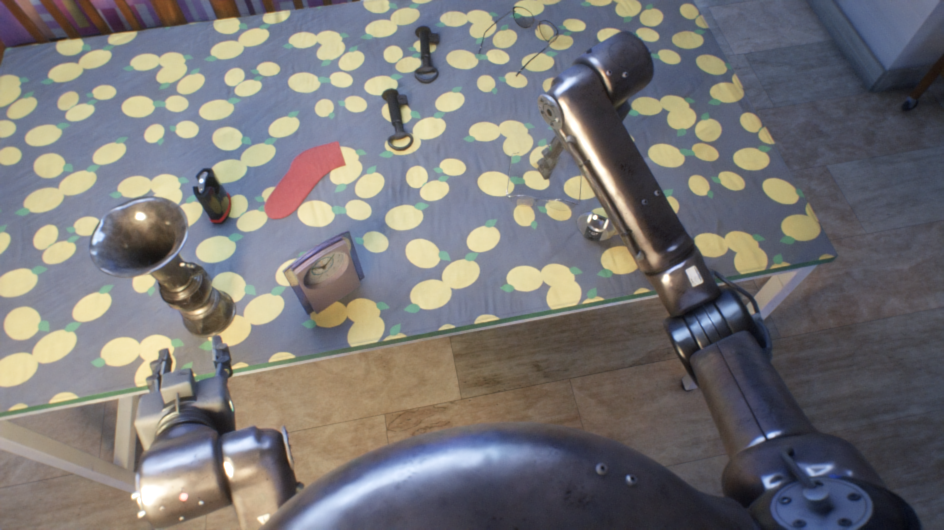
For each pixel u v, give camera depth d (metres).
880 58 2.365
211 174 1.118
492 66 1.376
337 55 1.396
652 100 1.323
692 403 1.823
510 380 1.861
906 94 2.420
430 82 1.350
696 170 1.230
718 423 0.586
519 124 1.292
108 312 1.086
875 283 2.014
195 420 0.662
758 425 0.532
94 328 1.071
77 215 1.187
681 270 0.741
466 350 1.909
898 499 0.406
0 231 1.170
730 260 1.129
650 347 1.910
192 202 1.200
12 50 1.410
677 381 1.856
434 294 1.099
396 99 1.300
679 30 1.429
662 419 1.801
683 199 1.196
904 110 2.367
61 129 1.293
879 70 2.360
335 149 1.255
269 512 0.618
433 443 0.387
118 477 1.484
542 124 1.292
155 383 0.767
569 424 1.795
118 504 1.696
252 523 0.613
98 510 1.688
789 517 0.407
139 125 1.297
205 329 1.047
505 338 1.928
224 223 1.176
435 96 1.333
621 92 0.739
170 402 0.686
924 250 2.074
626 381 1.857
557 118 0.734
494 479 0.363
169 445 0.610
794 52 2.538
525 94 1.334
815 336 1.925
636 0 1.481
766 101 2.407
